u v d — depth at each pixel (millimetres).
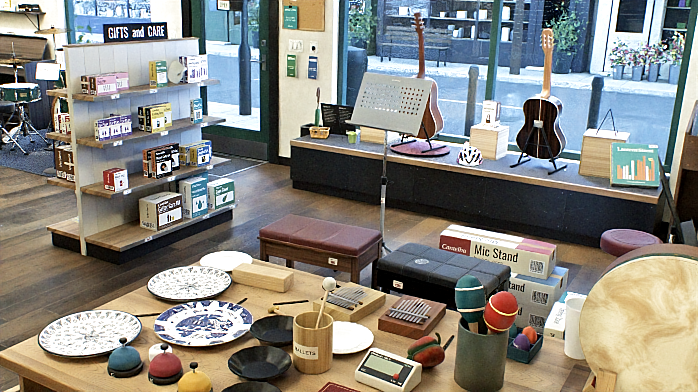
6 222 5088
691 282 1379
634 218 4734
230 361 1619
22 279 4126
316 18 6384
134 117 4672
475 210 5314
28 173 6402
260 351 1680
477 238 3829
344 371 1652
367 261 3571
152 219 4615
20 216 5228
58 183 4473
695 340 1402
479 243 3783
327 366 1645
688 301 1391
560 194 4952
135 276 4220
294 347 1640
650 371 1464
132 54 4563
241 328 1806
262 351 1680
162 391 1547
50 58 8392
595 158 5088
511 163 5440
